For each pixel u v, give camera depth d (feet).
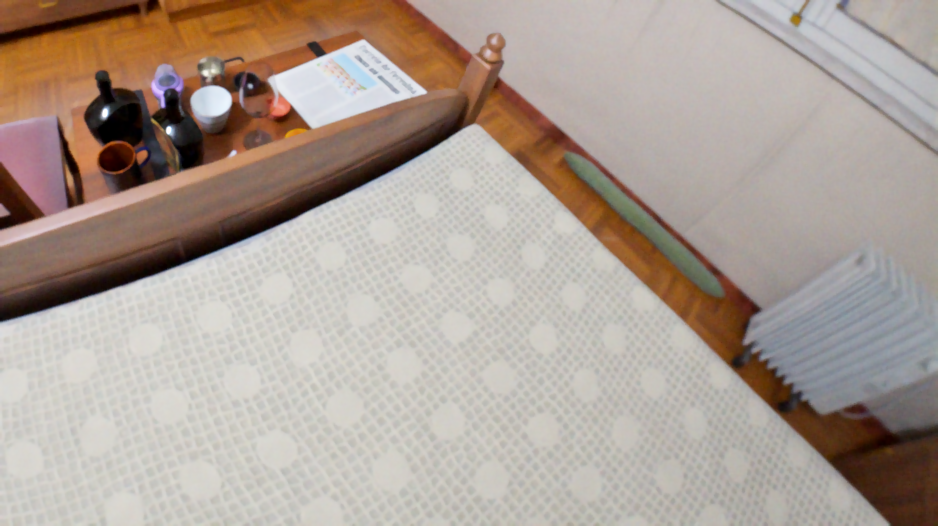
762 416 1.050
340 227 2.272
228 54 6.222
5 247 1.364
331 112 3.409
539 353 1.637
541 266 2.082
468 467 1.185
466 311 1.861
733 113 3.181
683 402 1.265
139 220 1.730
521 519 0.958
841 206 2.134
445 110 2.862
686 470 0.971
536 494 1.043
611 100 4.505
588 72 4.754
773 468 0.818
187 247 2.078
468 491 1.092
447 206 2.444
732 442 1.007
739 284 3.007
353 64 3.957
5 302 1.534
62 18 5.788
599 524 0.873
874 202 1.856
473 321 1.812
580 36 4.788
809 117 2.477
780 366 2.099
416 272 2.057
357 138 2.363
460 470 1.176
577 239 2.197
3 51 5.485
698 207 3.535
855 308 1.577
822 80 2.365
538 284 1.984
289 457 1.219
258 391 1.459
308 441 1.287
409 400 1.465
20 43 5.702
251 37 6.635
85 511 0.871
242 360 1.574
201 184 1.823
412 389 1.511
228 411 1.362
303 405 1.425
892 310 1.322
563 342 1.675
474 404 1.438
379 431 1.340
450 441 1.293
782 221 2.660
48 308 1.740
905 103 1.768
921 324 1.089
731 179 3.197
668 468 1.006
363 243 2.194
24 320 1.489
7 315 1.593
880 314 1.408
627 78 4.283
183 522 0.926
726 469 0.909
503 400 1.444
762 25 2.806
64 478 0.958
